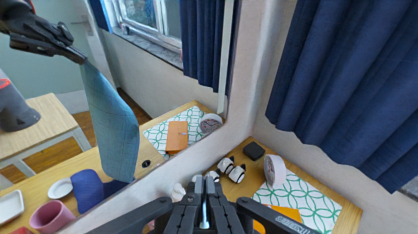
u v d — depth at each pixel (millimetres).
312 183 663
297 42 454
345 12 380
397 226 564
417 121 360
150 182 489
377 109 382
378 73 370
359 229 667
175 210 95
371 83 384
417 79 326
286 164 728
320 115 478
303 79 482
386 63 355
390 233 589
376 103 381
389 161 416
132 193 457
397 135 395
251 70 583
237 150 781
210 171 631
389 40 348
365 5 339
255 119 820
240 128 747
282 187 646
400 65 336
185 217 89
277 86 562
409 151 386
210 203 112
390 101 360
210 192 129
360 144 440
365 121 407
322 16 388
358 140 433
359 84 411
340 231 539
